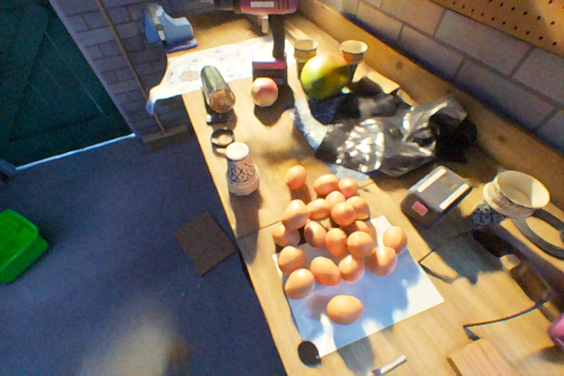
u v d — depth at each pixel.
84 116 1.771
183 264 1.387
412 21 0.713
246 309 1.242
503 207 0.434
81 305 1.276
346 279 0.425
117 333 1.197
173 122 1.926
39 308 1.274
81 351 1.158
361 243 0.419
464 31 0.601
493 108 0.600
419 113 0.647
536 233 0.488
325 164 0.617
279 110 0.749
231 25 1.121
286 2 0.615
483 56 0.583
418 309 0.419
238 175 0.523
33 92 1.546
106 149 1.949
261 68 0.750
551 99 0.500
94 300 1.289
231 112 0.750
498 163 0.603
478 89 0.616
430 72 0.685
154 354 1.142
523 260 0.419
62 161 1.886
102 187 1.727
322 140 0.662
